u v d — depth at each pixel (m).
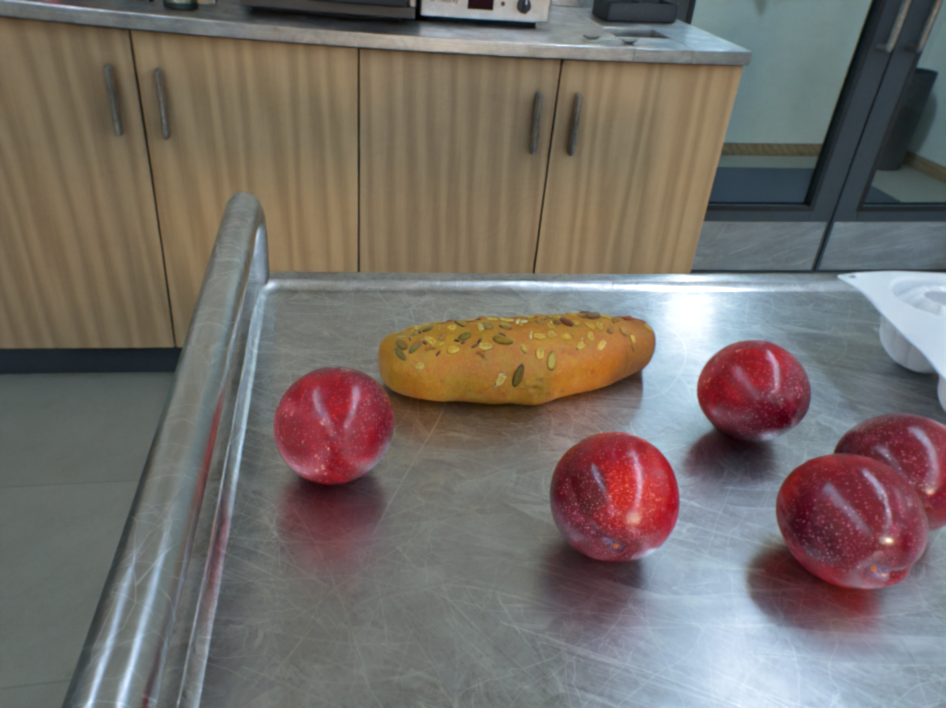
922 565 0.437
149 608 0.258
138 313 1.992
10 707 1.319
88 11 1.633
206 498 0.424
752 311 0.689
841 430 0.541
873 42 2.671
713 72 1.898
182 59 1.717
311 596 0.382
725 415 0.493
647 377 0.581
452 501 0.447
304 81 1.771
